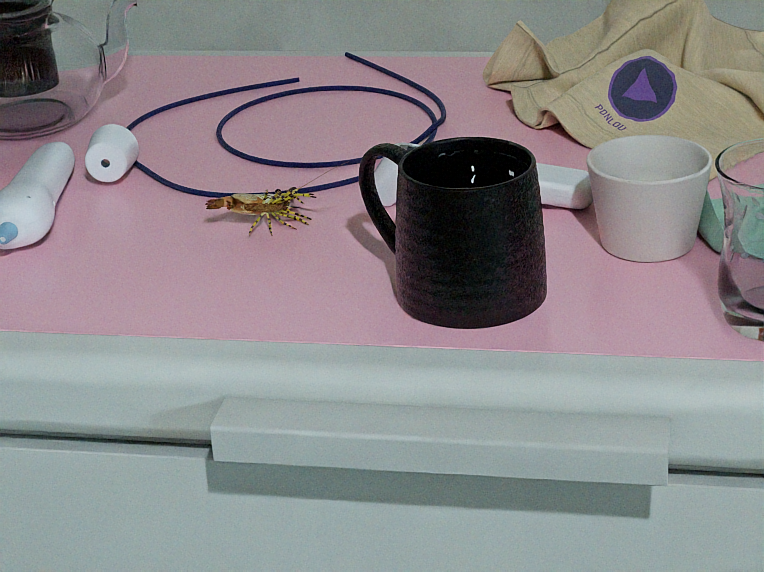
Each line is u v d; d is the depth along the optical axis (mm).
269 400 928
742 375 886
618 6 1281
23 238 1071
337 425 899
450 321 949
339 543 975
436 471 890
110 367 947
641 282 991
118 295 1019
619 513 926
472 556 961
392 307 981
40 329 984
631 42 1259
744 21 1491
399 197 947
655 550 933
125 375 944
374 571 980
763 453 884
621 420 885
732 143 1159
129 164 1177
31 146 1263
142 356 949
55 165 1148
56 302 1015
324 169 1184
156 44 1615
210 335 963
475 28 1544
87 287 1032
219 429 905
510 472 881
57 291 1029
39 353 961
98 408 956
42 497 1002
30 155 1245
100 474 985
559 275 1006
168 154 1230
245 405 924
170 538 998
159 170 1202
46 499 1002
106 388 948
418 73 1361
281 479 960
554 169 1102
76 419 963
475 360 919
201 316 986
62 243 1095
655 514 922
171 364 941
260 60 1417
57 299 1019
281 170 1187
